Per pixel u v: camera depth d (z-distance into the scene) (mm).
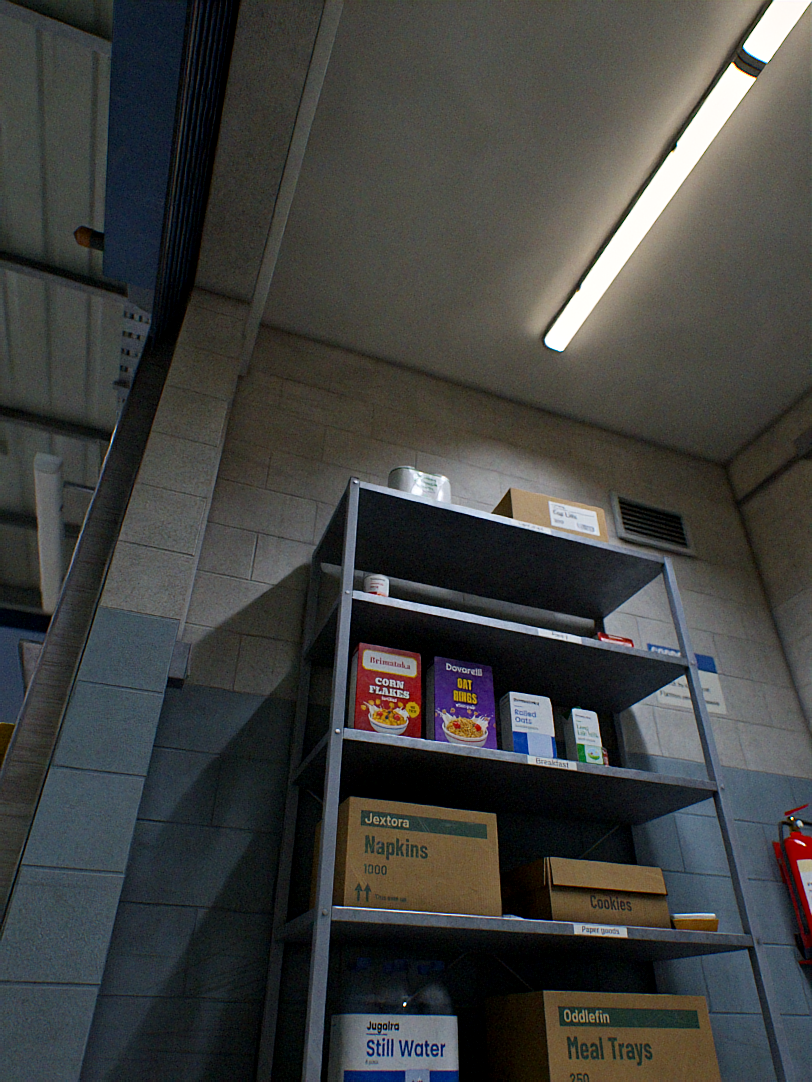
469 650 2238
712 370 3348
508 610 2787
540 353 3274
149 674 1743
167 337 2451
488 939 1777
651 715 2768
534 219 2744
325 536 2427
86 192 3984
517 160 2561
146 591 1855
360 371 3217
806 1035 2295
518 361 3313
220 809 2015
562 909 1806
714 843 2559
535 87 2366
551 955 2077
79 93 3568
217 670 2228
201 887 1894
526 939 1771
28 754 1616
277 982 1799
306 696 2237
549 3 2175
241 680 2240
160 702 1717
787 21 2144
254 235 2374
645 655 2272
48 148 3809
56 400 5306
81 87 3545
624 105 2409
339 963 1917
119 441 2154
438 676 2059
